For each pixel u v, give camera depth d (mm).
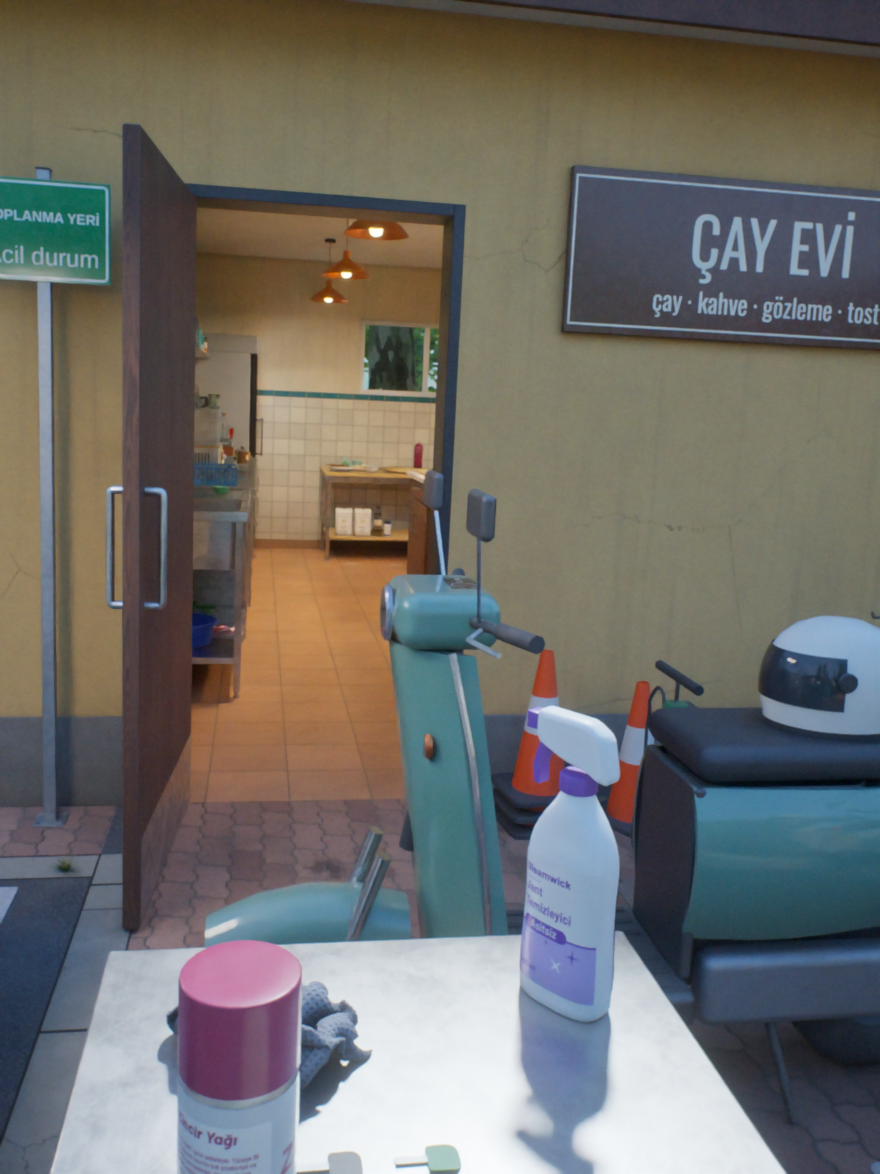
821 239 3570
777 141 3523
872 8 3219
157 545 2772
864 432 3743
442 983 936
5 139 3147
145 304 2503
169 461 2915
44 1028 2276
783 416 3685
